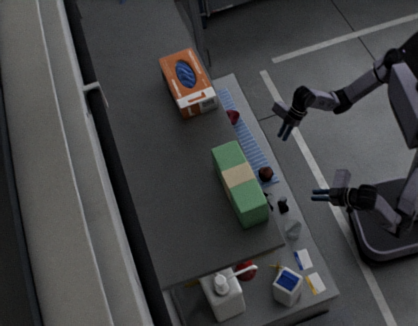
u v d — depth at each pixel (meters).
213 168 1.751
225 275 2.018
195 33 2.527
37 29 1.157
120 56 2.053
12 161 0.983
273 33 4.190
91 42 2.115
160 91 1.939
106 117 1.418
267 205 1.557
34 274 0.860
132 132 1.863
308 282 2.210
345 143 3.609
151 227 1.673
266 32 4.204
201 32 3.269
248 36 4.204
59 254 0.873
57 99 1.078
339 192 1.899
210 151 1.785
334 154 3.577
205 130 1.829
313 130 3.692
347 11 4.226
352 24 4.147
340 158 3.556
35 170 0.964
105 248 0.899
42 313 0.824
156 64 2.007
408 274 3.097
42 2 1.246
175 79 1.872
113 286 0.863
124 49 2.069
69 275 0.852
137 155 1.813
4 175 0.920
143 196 1.732
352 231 3.198
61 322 0.813
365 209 1.844
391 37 4.036
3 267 0.830
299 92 2.218
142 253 1.202
